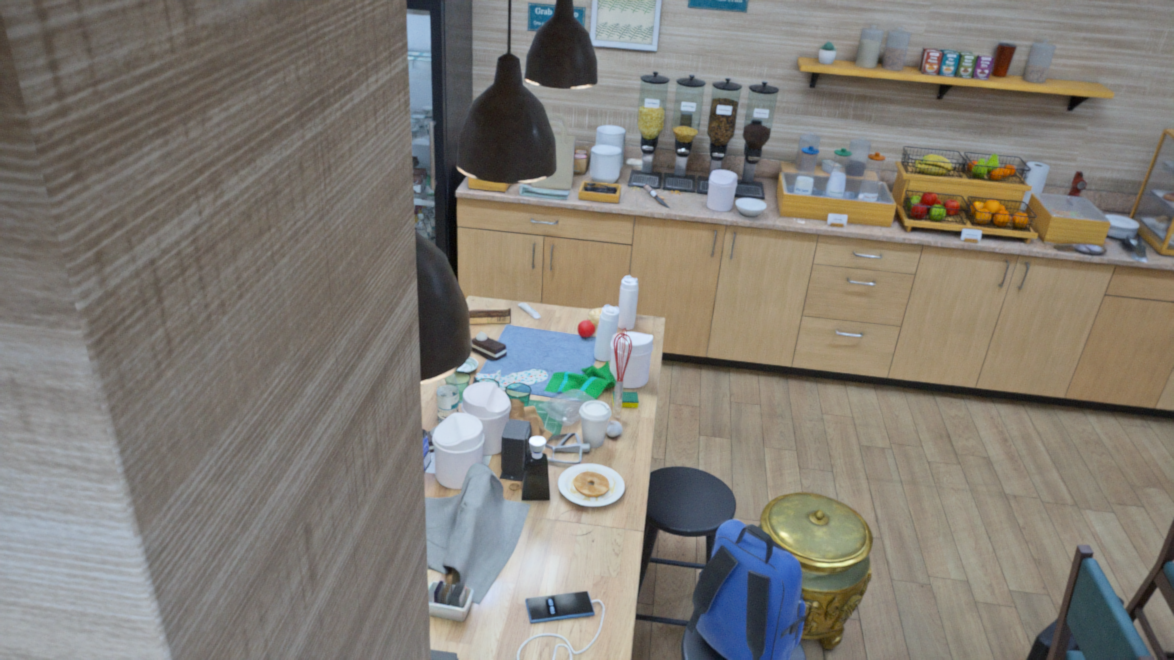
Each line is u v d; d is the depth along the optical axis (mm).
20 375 291
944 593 3536
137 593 336
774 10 4545
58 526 324
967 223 4390
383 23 519
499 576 2162
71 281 273
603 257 4601
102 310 288
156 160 308
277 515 447
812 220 4438
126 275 299
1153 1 4316
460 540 2118
